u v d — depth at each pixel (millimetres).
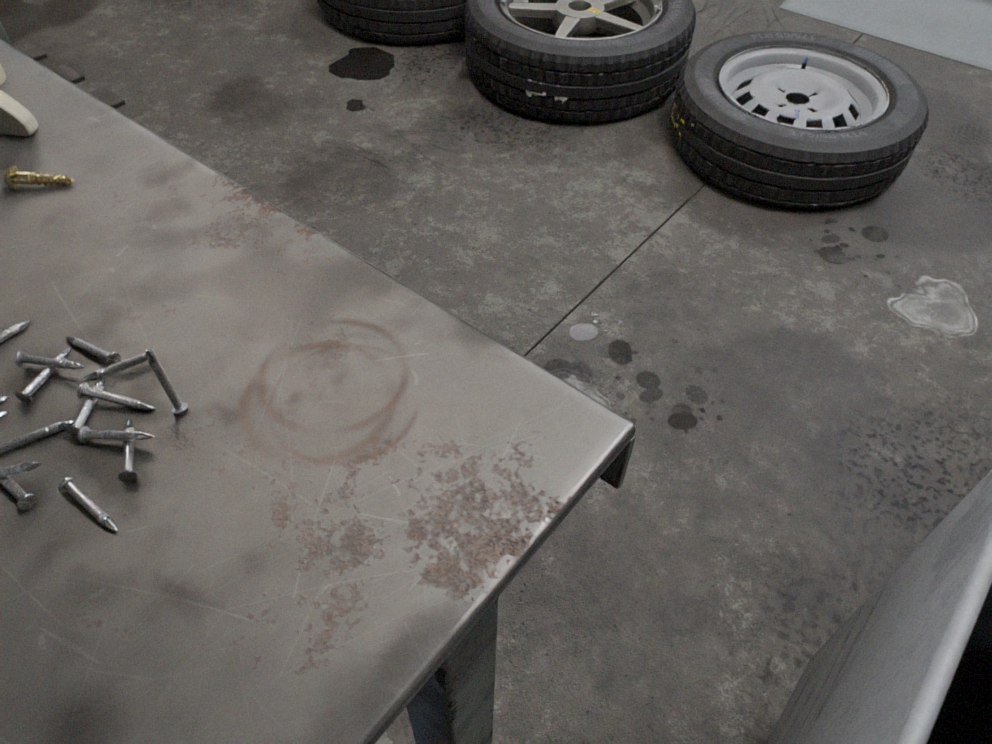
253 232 321
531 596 1153
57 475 242
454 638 209
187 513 233
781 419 1373
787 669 1084
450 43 2293
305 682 200
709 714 1045
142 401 258
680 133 1844
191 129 1985
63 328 284
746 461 1314
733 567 1185
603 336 1506
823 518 1242
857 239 1700
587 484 241
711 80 1817
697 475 1295
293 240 317
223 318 287
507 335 1508
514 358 275
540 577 1173
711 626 1124
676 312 1550
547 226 1730
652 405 1393
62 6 2435
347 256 311
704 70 1842
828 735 586
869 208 1772
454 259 1656
